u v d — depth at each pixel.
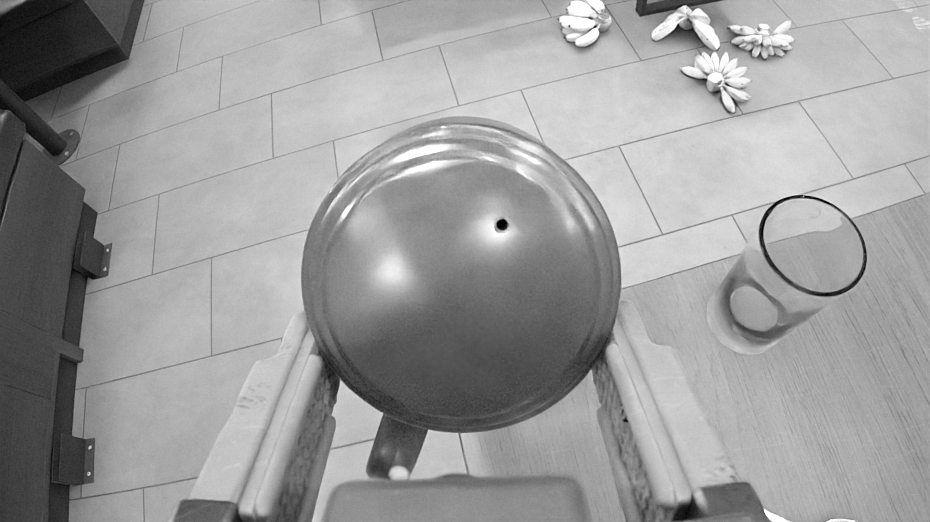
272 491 0.097
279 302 1.358
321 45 1.843
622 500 0.116
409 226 0.125
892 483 0.338
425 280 0.127
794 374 0.393
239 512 0.091
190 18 2.081
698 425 0.104
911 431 0.353
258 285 1.391
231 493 0.094
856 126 1.376
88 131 1.830
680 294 0.441
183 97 1.825
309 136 1.629
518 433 0.405
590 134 1.482
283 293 1.369
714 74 1.461
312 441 0.129
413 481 0.061
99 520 1.130
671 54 1.596
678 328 0.427
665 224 1.313
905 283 0.411
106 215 1.602
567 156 1.456
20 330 1.152
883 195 1.259
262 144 1.643
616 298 0.133
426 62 1.718
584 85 1.576
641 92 1.534
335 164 1.557
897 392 0.370
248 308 1.362
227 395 1.251
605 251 0.129
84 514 1.141
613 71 1.590
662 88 1.532
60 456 1.130
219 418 1.225
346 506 0.058
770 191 1.315
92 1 1.770
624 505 0.115
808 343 0.403
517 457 0.397
